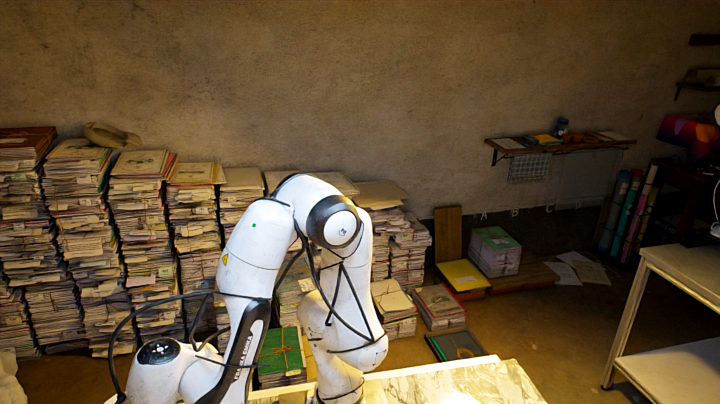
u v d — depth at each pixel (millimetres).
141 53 2356
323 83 2672
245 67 2519
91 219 2240
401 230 2825
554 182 3454
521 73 3001
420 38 2721
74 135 2427
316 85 2666
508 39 2878
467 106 2991
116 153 2519
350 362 1010
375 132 2888
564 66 3068
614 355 2365
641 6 3042
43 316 2446
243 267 840
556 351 2718
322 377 1108
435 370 1463
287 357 2252
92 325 2477
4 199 2097
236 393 843
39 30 2202
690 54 3311
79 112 2389
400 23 2653
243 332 827
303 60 2588
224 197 2415
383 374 1441
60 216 2194
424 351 2680
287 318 2481
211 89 2518
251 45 2482
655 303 3172
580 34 3003
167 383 829
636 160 3588
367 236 971
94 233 2291
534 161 3042
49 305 2445
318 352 1102
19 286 2398
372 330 1010
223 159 2694
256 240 837
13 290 2348
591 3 2934
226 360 833
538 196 3467
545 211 3547
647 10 3067
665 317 3039
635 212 3419
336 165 2907
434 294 2980
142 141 2531
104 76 2353
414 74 2802
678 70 3341
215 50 2444
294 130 2739
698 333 2908
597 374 2567
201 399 828
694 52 3314
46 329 2485
